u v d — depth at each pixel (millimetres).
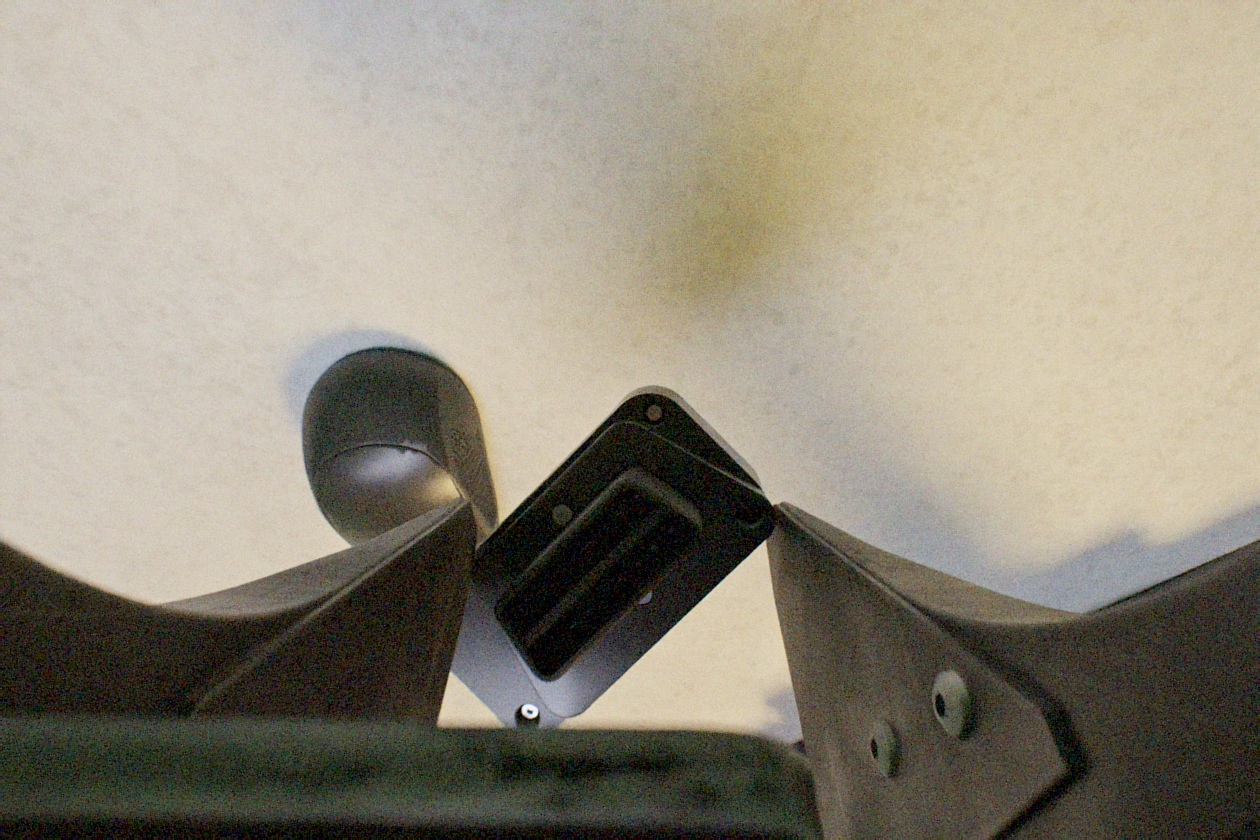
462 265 265
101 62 226
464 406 284
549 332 281
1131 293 275
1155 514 338
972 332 283
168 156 242
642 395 148
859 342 285
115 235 257
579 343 284
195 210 252
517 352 285
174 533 336
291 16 220
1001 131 241
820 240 262
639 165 246
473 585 146
